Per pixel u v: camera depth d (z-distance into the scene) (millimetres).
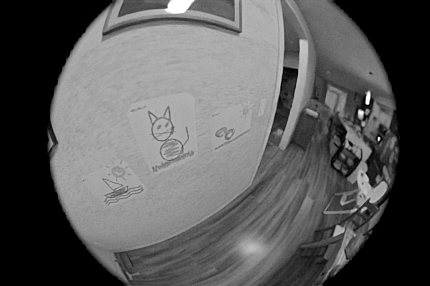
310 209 905
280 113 4012
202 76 287
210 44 236
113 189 206
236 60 328
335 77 2471
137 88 181
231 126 497
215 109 388
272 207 1080
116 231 210
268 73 490
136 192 291
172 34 154
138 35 97
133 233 330
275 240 690
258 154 964
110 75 107
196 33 189
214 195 775
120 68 119
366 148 630
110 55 75
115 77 121
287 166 1663
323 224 612
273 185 1370
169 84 237
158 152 308
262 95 550
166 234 630
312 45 1001
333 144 1744
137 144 244
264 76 480
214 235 817
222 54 281
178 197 488
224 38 246
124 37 72
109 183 190
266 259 496
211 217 1011
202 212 824
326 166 1516
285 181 1404
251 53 348
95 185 137
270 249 602
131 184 266
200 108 344
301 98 1351
